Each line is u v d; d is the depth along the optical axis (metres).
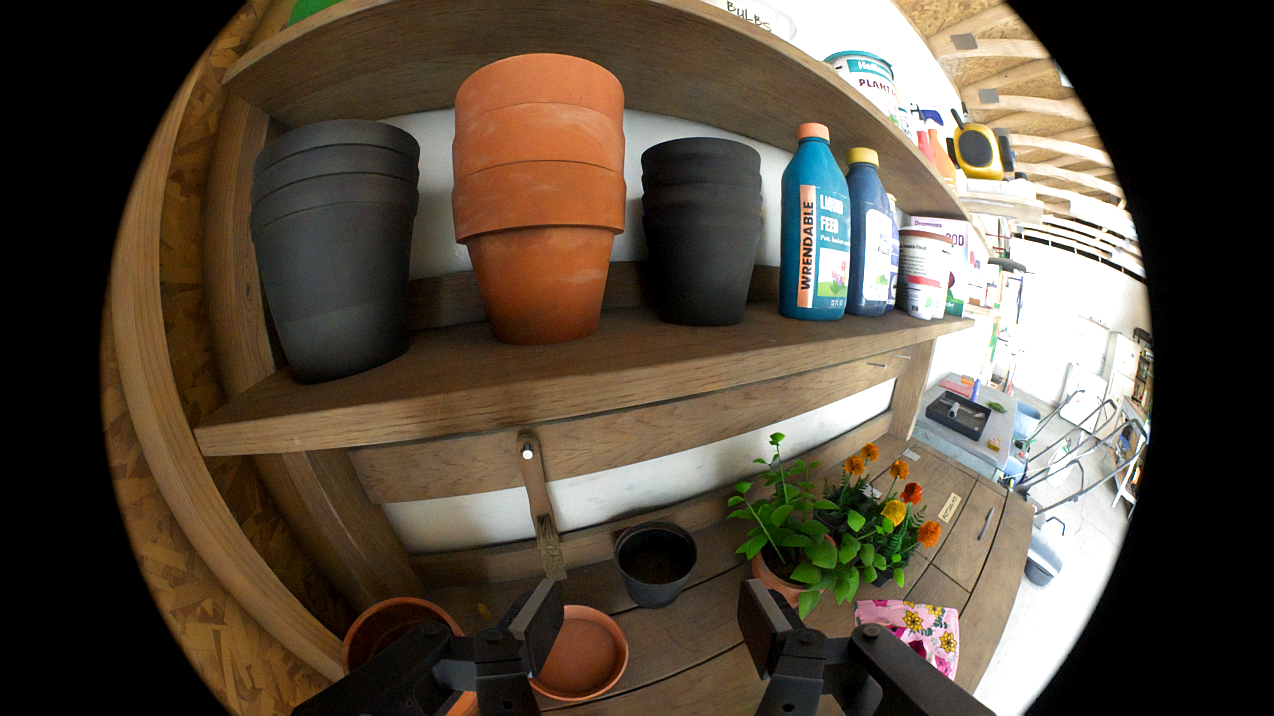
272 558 0.168
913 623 0.214
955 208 0.335
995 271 1.392
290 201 0.079
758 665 0.063
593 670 0.257
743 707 0.195
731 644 0.283
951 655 0.128
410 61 0.118
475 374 0.136
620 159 0.166
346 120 0.083
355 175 0.101
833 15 0.281
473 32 0.112
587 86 0.127
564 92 0.122
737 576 0.389
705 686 0.231
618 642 0.291
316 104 0.106
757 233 0.206
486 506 0.364
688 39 0.142
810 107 0.211
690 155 0.177
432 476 0.298
